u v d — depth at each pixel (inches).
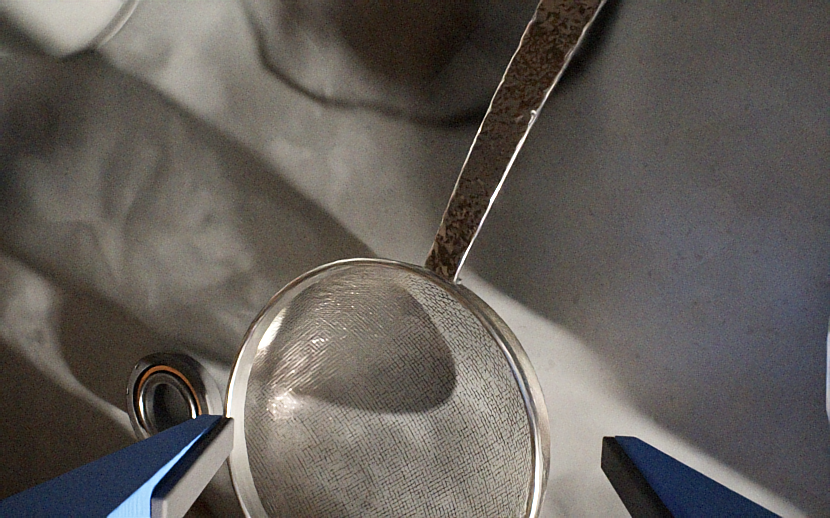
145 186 8.76
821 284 5.58
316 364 7.96
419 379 7.37
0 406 10.87
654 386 6.29
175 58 8.26
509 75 5.68
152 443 4.05
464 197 5.74
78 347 9.77
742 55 5.61
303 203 7.73
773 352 5.81
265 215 7.99
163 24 8.27
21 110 9.65
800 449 5.82
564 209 6.43
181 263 8.67
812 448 5.77
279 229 7.93
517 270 6.71
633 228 6.18
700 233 5.94
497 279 6.82
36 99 9.47
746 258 5.81
